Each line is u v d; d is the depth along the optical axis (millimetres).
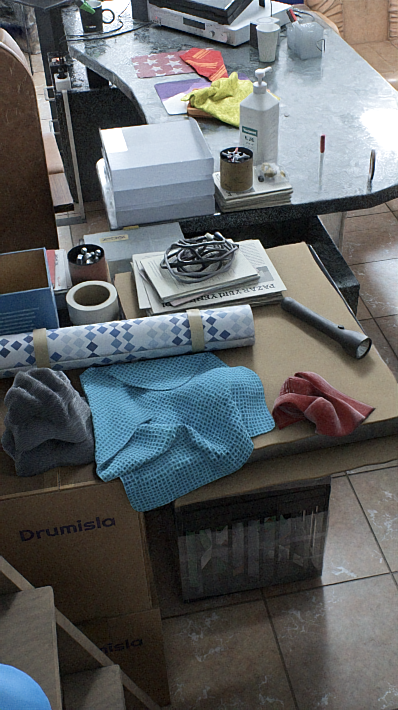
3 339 1495
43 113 4318
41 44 3568
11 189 2221
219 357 1553
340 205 2104
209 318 1526
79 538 1404
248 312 1535
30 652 962
